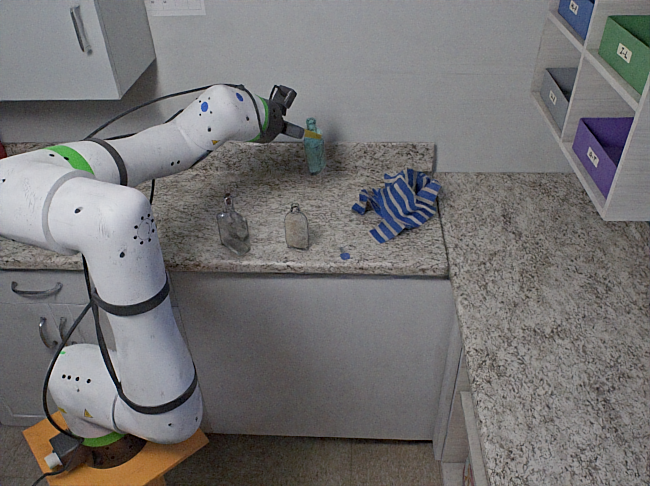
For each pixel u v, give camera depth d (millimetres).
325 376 1674
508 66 1488
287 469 1905
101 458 1122
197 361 1663
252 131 1161
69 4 1166
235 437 2010
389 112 1589
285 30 1462
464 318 1195
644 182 992
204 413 1827
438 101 1561
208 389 1745
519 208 1518
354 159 1662
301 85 1553
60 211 735
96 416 984
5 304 1555
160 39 1494
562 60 1441
